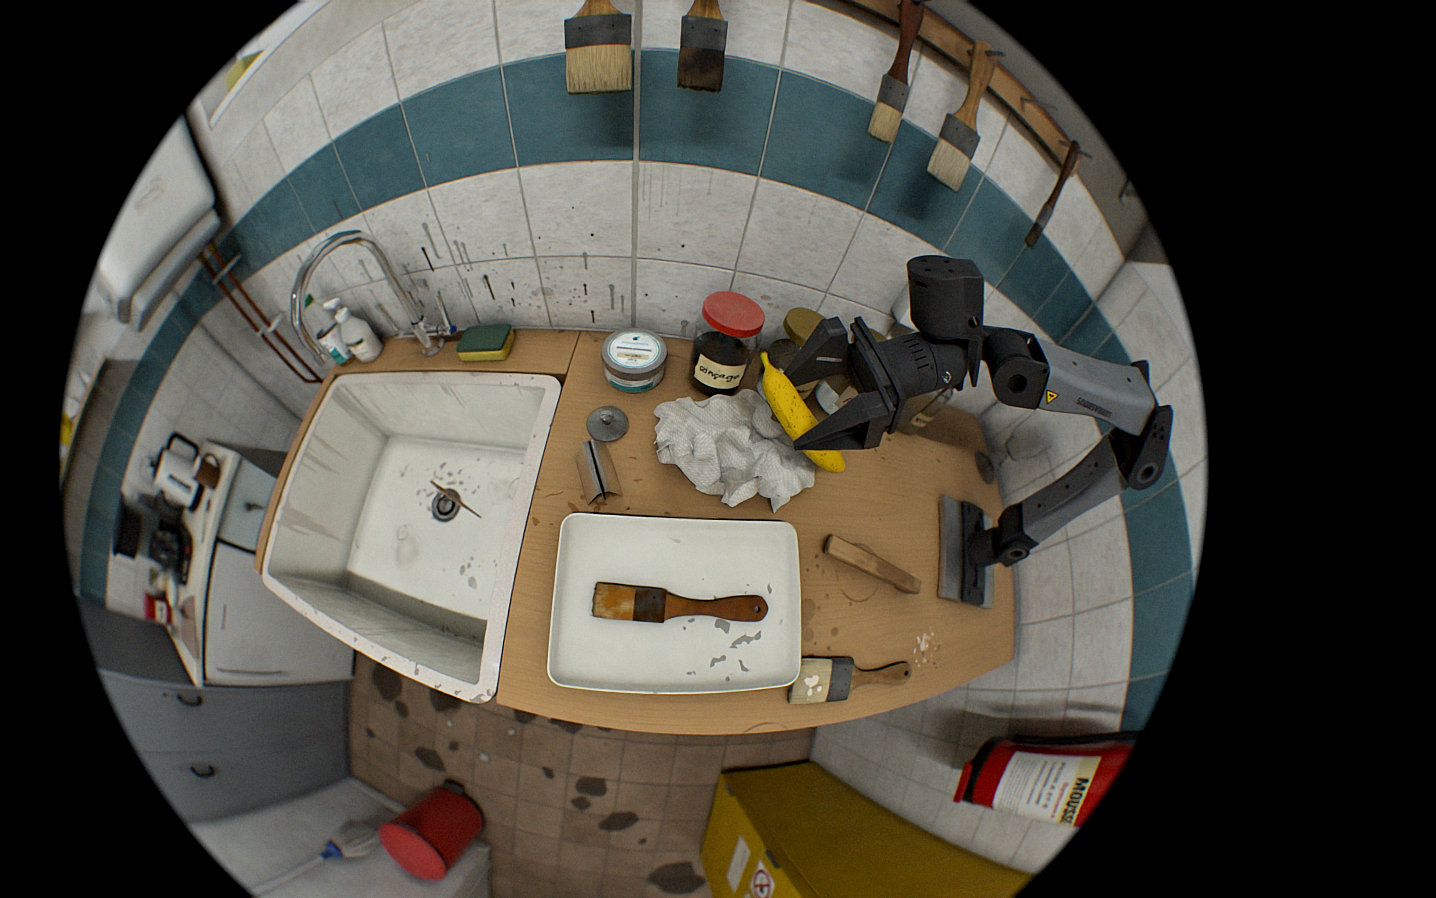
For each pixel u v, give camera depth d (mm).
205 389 464
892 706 287
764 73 142
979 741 250
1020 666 246
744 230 341
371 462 682
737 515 415
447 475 703
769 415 429
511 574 383
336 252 349
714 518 413
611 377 477
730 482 395
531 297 491
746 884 327
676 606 354
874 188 226
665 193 311
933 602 348
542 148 257
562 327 554
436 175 270
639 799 836
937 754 347
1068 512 148
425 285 457
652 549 394
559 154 266
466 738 916
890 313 387
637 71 164
